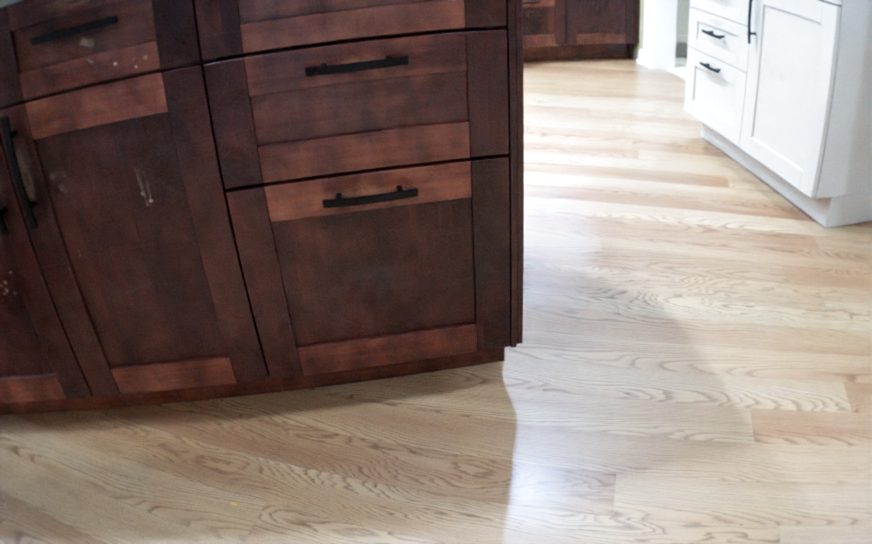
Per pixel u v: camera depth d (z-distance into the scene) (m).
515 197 1.079
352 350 1.168
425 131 0.994
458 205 1.076
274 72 0.902
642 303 1.531
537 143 2.495
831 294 1.508
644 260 1.704
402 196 1.006
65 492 1.025
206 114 0.909
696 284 1.590
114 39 0.826
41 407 1.210
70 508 0.992
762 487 1.007
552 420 1.208
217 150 0.955
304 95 0.936
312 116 0.955
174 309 1.066
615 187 2.116
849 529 0.888
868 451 1.034
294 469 1.116
